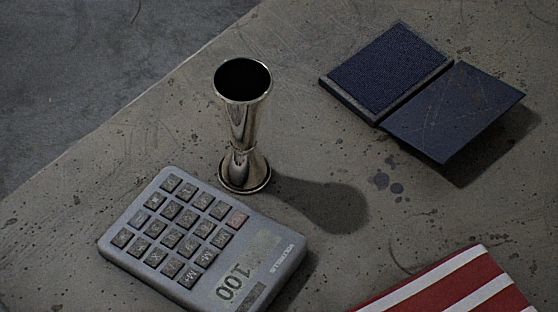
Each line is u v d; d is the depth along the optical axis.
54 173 0.843
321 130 0.874
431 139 0.840
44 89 1.861
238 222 0.794
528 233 0.814
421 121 0.857
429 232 0.813
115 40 1.937
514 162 0.856
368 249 0.803
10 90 1.859
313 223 0.817
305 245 0.783
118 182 0.838
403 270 0.792
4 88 1.861
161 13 1.981
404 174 0.847
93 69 1.892
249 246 0.782
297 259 0.778
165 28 1.957
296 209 0.825
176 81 0.905
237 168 0.818
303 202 0.829
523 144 0.868
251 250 0.780
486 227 0.817
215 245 0.782
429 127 0.851
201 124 0.876
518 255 0.802
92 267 0.790
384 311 0.759
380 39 0.922
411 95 0.889
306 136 0.870
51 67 1.894
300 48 0.931
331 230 0.813
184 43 1.935
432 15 0.959
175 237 0.787
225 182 0.835
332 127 0.876
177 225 0.797
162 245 0.786
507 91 0.870
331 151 0.861
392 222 0.819
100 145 0.861
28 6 1.988
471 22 0.954
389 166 0.852
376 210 0.825
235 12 1.986
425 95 0.880
